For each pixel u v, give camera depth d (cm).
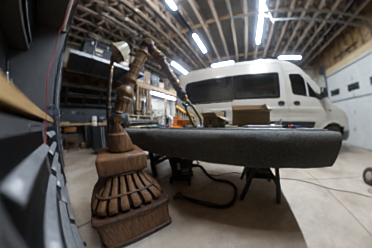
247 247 43.5
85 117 327.3
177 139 81.7
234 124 117.1
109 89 75.0
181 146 79.9
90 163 181.6
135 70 69.4
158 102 736.4
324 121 147.4
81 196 82.9
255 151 56.6
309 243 26.8
